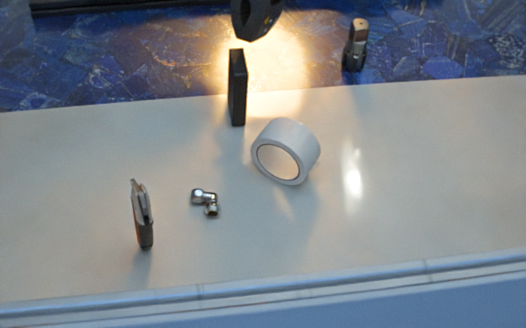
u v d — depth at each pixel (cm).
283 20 149.5
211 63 140.8
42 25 145.2
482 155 130.4
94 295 47.8
